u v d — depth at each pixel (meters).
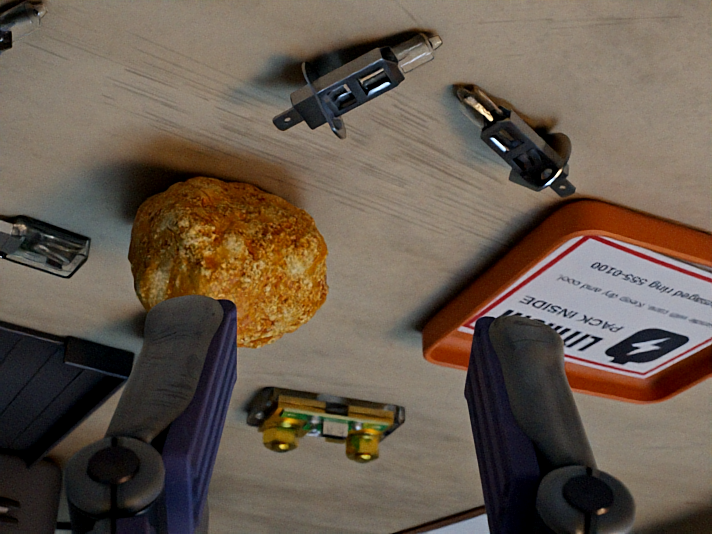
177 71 0.266
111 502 0.103
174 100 0.277
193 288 0.270
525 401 0.123
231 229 0.274
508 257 0.344
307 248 0.284
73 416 0.484
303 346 0.425
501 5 0.243
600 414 0.497
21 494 0.536
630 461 0.566
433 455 0.556
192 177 0.311
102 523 0.101
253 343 0.290
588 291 0.364
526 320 0.141
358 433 0.488
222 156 0.301
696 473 0.589
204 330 0.133
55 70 0.265
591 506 0.106
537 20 0.248
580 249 0.339
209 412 0.121
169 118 0.285
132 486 0.105
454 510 0.661
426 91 0.273
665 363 0.421
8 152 0.299
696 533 0.724
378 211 0.329
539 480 0.112
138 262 0.287
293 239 0.283
